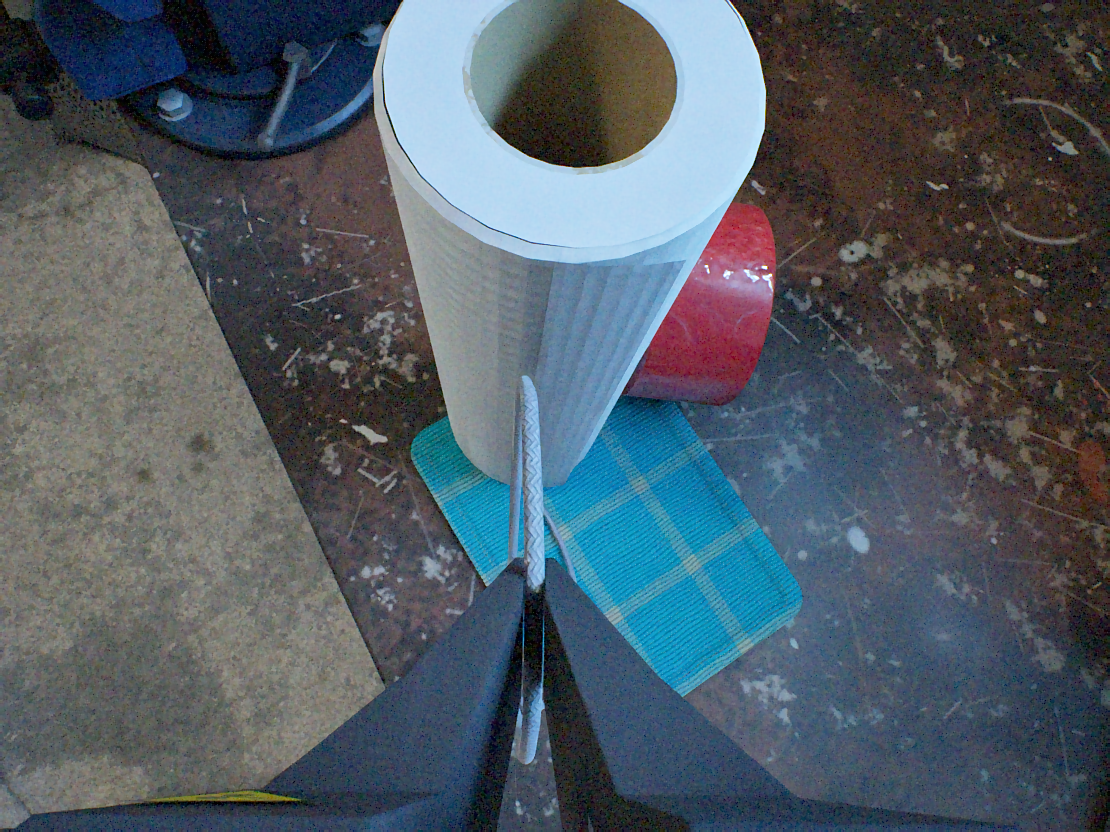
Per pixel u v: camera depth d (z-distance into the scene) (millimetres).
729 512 395
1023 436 421
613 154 200
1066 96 483
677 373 339
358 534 383
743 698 375
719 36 155
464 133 145
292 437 393
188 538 1108
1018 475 415
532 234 141
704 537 391
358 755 72
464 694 83
